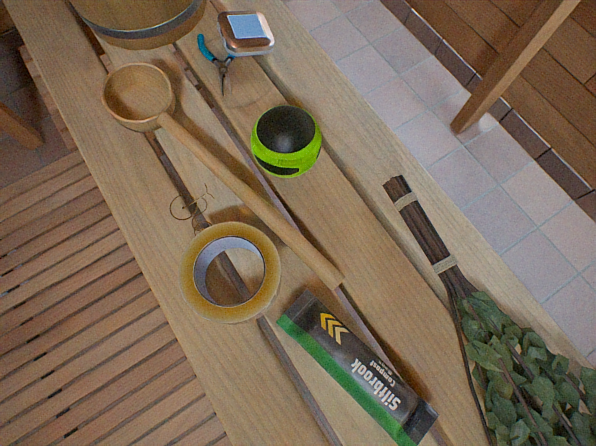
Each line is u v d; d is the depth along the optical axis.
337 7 1.215
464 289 0.407
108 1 0.458
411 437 0.360
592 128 0.845
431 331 0.417
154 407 0.811
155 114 0.460
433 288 0.458
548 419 0.351
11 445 0.794
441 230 0.457
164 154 1.032
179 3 0.502
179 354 0.847
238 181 0.432
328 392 0.396
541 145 0.983
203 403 0.814
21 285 0.898
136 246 0.448
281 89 0.551
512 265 0.930
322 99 0.520
